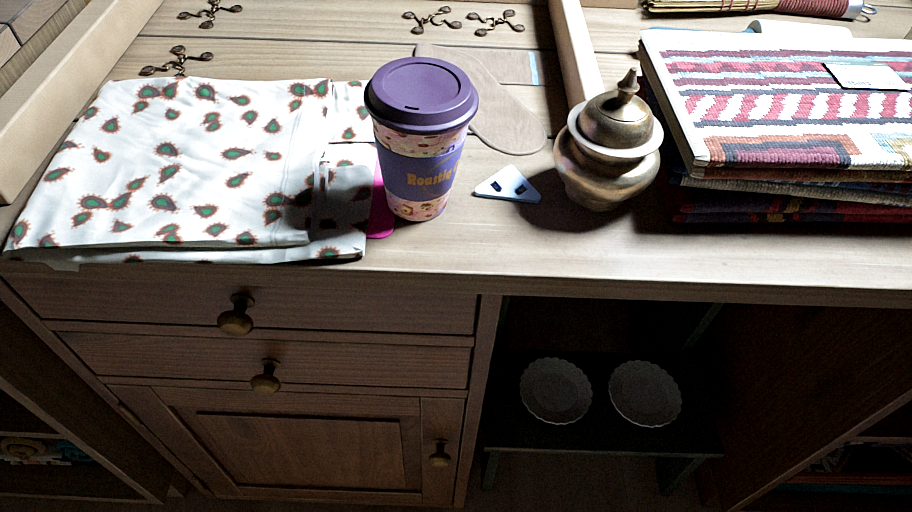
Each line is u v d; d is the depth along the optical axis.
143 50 0.628
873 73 0.499
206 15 0.683
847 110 0.463
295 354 0.584
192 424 0.758
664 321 1.137
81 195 0.460
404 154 0.400
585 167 0.438
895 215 0.476
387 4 0.714
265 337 0.558
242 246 0.430
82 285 0.496
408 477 0.910
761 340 0.922
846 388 0.721
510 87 0.601
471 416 0.695
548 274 0.437
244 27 0.667
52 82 0.508
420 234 0.459
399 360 0.589
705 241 0.464
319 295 0.499
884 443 0.967
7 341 0.621
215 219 0.449
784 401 0.852
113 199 0.460
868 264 0.454
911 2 0.779
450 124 0.381
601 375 1.024
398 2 0.718
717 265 0.448
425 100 0.387
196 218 0.449
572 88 0.558
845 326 0.728
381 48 0.644
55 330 0.568
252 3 0.706
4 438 0.934
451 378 0.618
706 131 0.437
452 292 0.455
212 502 1.084
